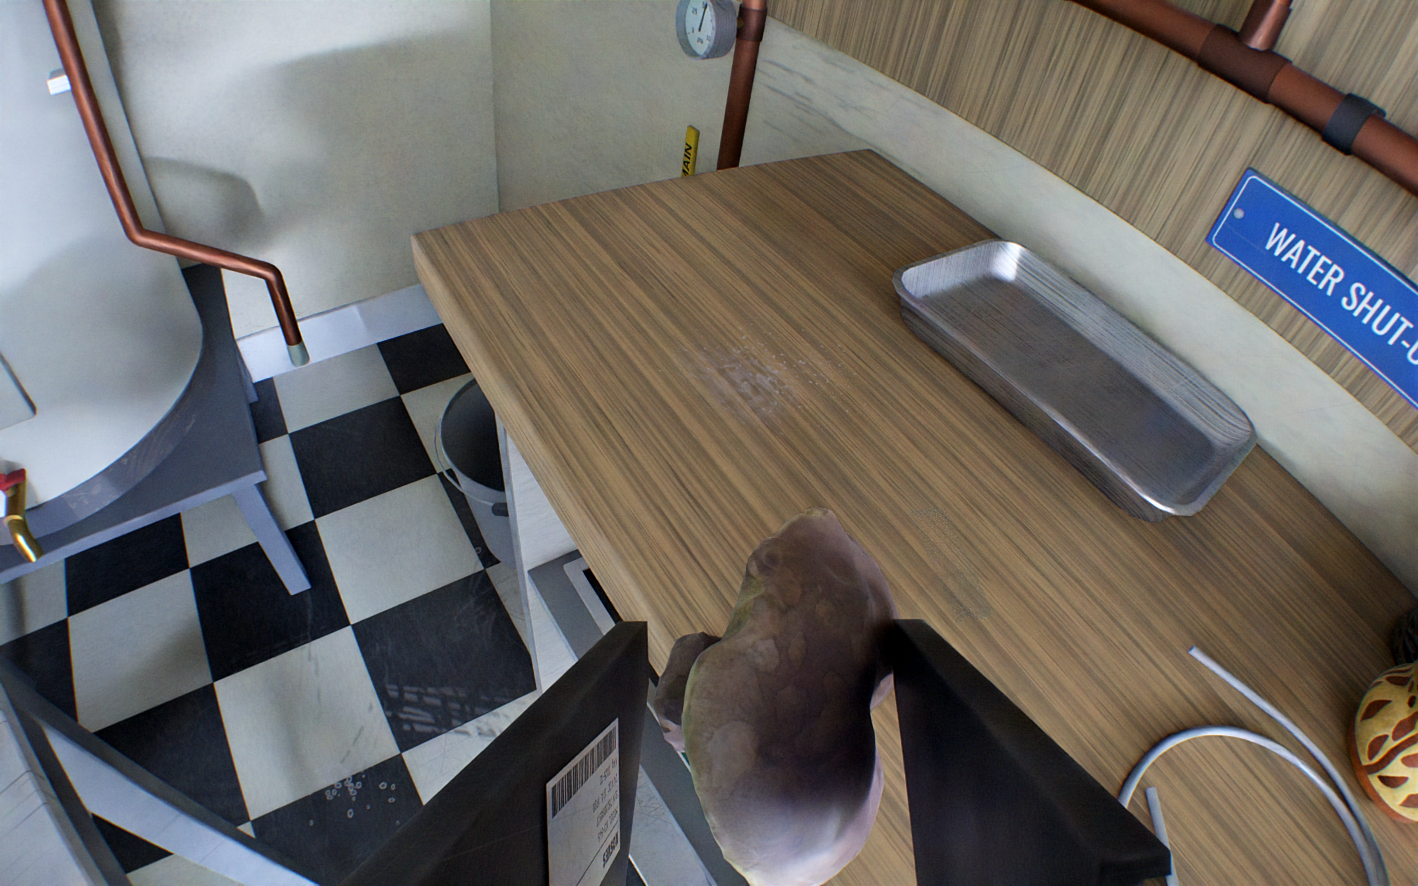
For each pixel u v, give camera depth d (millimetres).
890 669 107
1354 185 275
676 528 276
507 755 55
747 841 82
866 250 434
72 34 481
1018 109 426
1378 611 295
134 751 861
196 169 1024
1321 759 234
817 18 535
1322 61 264
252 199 1122
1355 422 328
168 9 827
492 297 356
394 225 1332
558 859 59
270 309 1292
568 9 901
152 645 971
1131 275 422
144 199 738
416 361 1461
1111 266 432
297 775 894
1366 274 283
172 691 932
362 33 1035
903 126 532
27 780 215
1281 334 337
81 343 663
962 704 67
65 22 468
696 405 322
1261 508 332
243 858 471
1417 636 260
